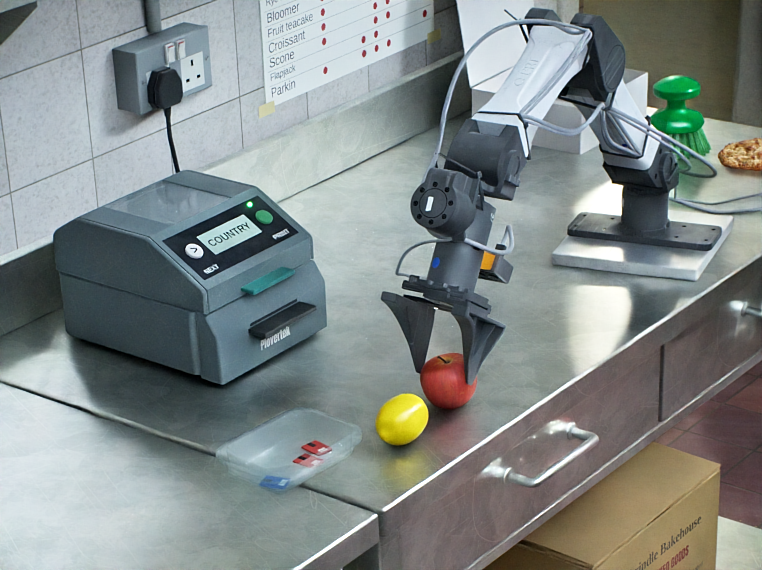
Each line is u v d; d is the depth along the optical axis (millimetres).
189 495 2276
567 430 2578
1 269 2641
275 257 2552
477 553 2480
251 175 2991
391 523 2248
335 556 2177
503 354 2563
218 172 2931
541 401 2447
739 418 4308
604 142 2686
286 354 2590
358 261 2849
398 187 3097
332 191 3094
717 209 2959
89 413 2482
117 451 2376
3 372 2578
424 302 2397
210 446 2377
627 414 2695
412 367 2541
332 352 2590
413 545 2359
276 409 2455
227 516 2230
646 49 4892
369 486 2276
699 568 3332
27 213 2716
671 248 2792
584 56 2479
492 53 3297
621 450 2708
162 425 2430
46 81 2683
